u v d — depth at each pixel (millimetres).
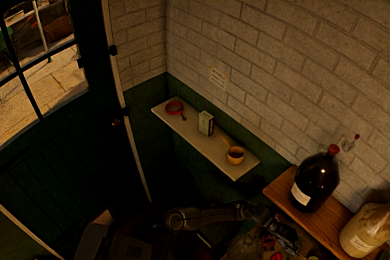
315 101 896
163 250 950
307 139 1052
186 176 2053
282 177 1152
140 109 1309
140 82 1160
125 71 1025
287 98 958
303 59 793
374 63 670
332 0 583
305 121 991
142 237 941
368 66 688
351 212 1188
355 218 974
